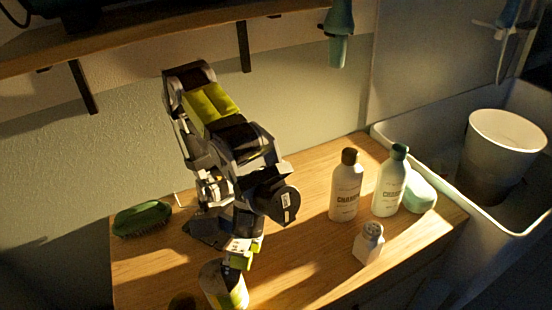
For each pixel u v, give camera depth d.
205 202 0.485
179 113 0.533
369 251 0.555
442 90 1.089
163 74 0.475
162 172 0.751
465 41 0.996
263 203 0.406
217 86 0.487
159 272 0.600
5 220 0.608
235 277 0.436
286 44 0.711
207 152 0.591
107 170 0.675
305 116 0.865
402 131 1.087
